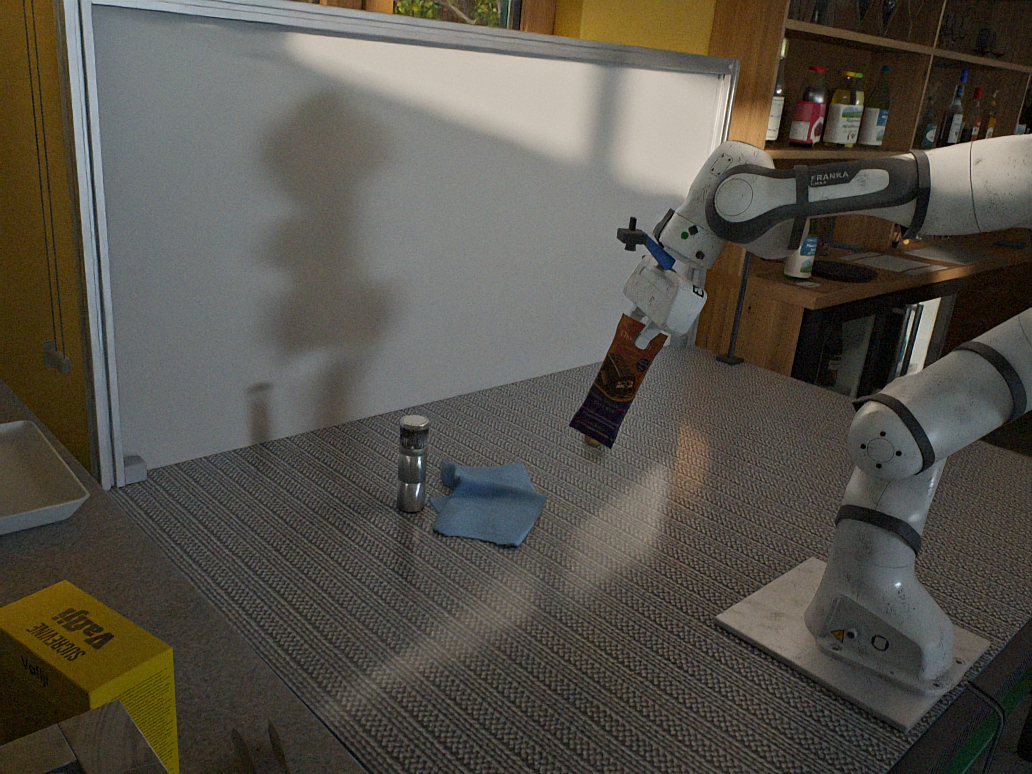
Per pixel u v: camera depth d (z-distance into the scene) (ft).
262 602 4.140
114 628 1.971
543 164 6.801
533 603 4.328
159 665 1.909
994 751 3.903
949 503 5.846
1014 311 13.342
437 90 5.905
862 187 3.448
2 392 4.723
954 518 5.639
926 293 10.486
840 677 3.928
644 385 7.554
